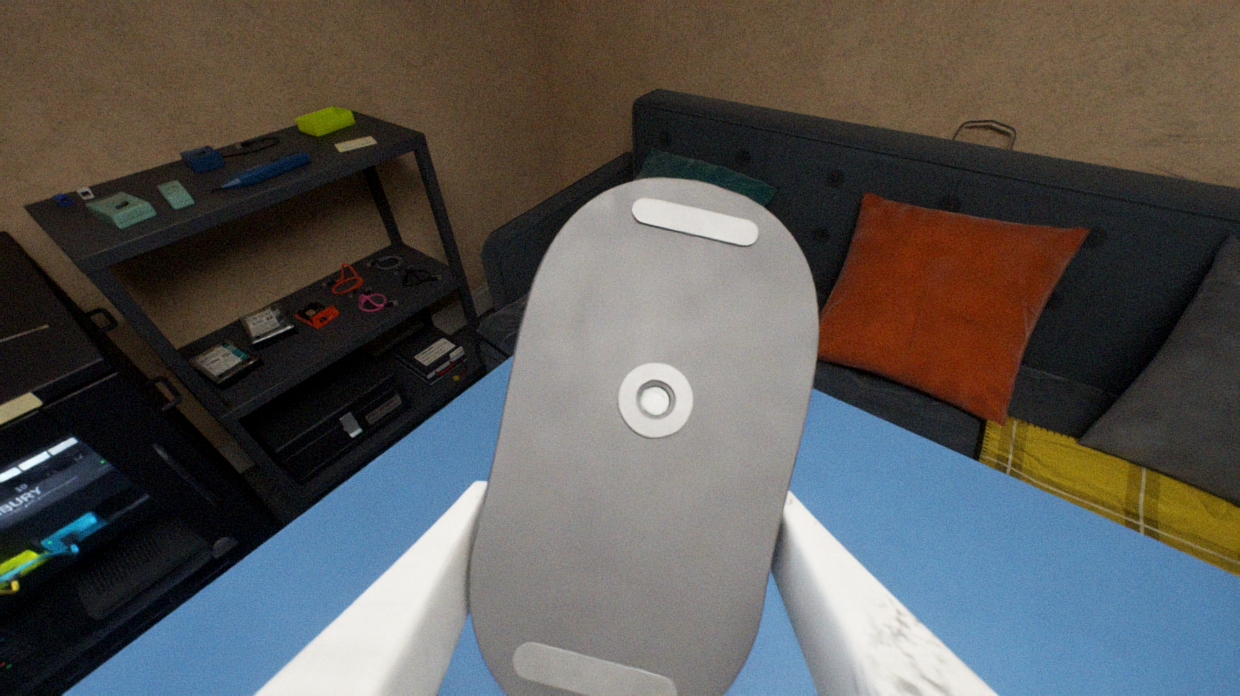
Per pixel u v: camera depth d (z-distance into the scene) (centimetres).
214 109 119.7
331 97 137.8
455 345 171.1
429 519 44.0
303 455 136.1
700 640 9.3
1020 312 103.0
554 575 9.5
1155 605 36.8
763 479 9.9
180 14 109.3
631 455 10.0
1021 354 105.5
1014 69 111.8
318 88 134.6
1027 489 43.9
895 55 123.5
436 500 45.4
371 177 149.4
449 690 34.5
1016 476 95.2
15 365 68.0
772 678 34.3
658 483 9.8
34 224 104.8
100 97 105.0
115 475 83.6
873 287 115.2
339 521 44.3
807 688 33.8
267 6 119.9
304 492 138.7
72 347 70.3
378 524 43.9
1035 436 101.8
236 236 133.2
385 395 149.6
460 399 54.3
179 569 100.9
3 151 98.1
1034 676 33.9
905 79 124.9
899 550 40.4
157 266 122.9
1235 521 87.2
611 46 170.3
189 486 83.9
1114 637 35.4
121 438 73.8
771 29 137.2
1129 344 109.4
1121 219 99.1
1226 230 91.4
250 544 96.9
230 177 107.7
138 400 73.6
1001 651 35.0
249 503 93.5
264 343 128.8
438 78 159.2
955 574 38.9
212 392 109.1
